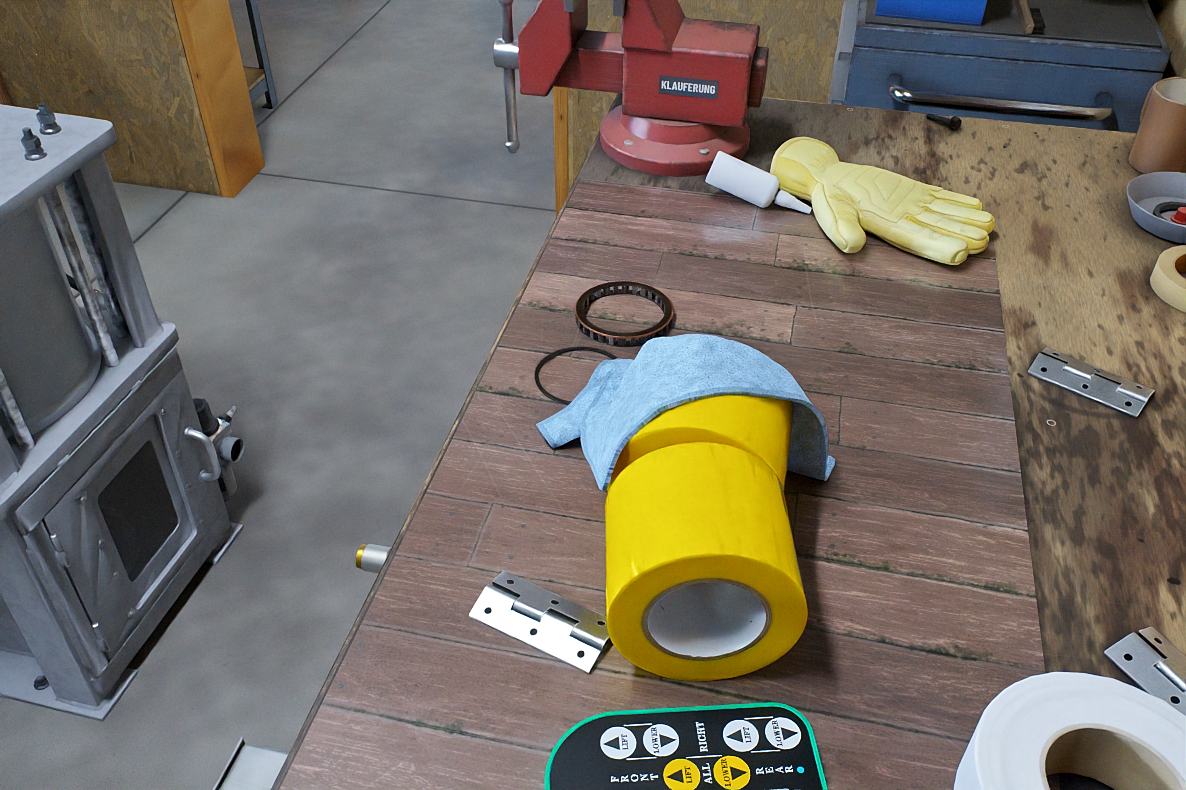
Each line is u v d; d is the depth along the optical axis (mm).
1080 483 886
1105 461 907
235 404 2356
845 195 1172
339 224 2948
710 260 1137
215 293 2683
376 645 748
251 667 1828
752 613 714
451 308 2649
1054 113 1541
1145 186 1240
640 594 669
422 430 2299
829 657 746
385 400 2374
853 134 1374
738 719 698
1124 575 810
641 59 1244
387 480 2180
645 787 660
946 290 1099
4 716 1752
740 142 1309
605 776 665
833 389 973
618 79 1288
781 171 1219
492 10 4202
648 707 712
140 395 1689
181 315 2609
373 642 750
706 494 683
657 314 1059
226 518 2011
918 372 994
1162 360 1016
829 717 709
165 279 2727
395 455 2237
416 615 768
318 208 3012
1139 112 1585
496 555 813
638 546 672
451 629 759
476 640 752
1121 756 654
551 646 743
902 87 1583
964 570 809
